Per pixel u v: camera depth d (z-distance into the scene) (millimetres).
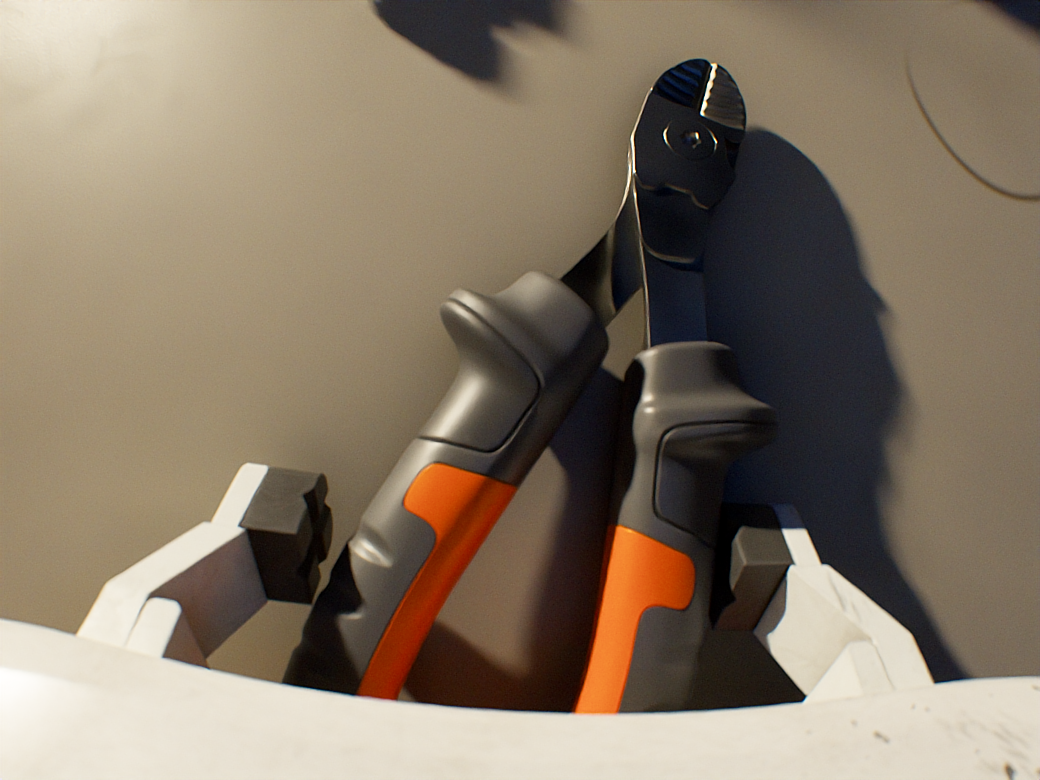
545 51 126
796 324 120
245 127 123
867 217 124
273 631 112
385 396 117
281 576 93
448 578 93
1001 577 115
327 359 118
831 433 118
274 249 120
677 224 109
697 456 96
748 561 91
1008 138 128
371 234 121
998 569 115
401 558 91
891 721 56
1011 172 127
